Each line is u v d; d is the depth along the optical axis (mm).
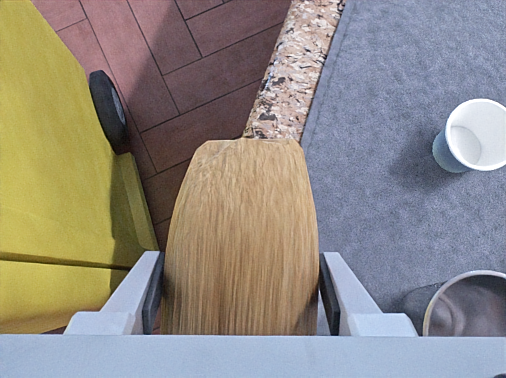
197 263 144
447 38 522
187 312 148
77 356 101
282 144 147
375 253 490
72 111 1026
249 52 1496
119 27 1509
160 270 158
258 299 145
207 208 143
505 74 516
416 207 496
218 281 144
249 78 1484
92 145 1113
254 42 1500
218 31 1506
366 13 527
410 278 486
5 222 491
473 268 487
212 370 98
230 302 145
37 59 890
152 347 104
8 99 641
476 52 520
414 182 500
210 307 146
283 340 106
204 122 1464
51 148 756
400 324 122
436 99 513
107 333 118
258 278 143
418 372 98
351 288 144
